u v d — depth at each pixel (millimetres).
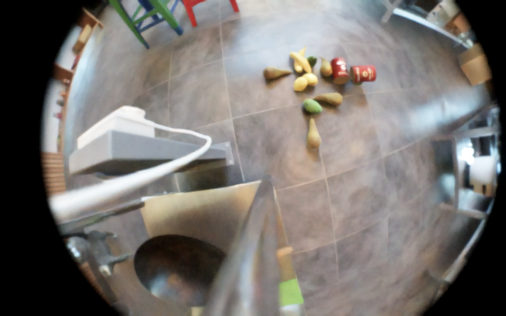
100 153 100
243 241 91
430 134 603
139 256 219
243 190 388
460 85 665
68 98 534
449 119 617
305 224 562
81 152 100
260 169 591
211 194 386
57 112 439
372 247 535
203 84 637
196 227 373
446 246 482
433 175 572
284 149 600
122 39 724
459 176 374
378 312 439
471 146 391
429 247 502
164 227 370
